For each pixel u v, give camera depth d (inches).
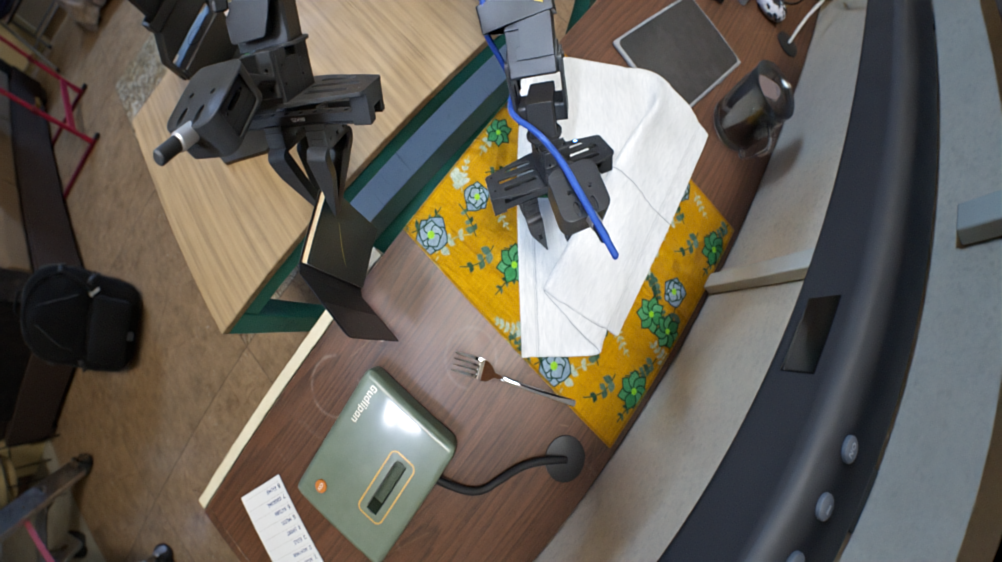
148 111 18.17
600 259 17.71
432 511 16.17
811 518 4.15
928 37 6.39
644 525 11.41
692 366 15.61
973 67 5.02
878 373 4.55
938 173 6.07
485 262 18.13
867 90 7.32
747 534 4.56
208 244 16.85
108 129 42.79
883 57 6.90
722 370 13.25
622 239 17.72
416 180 33.01
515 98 12.41
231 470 16.04
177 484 34.84
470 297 17.85
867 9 8.84
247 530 15.51
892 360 4.59
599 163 14.11
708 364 14.48
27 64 43.49
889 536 3.63
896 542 3.41
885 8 7.46
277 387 16.96
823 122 15.03
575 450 16.60
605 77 19.83
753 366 11.53
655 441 14.50
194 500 34.67
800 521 4.16
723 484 5.86
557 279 17.36
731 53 20.43
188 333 38.18
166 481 34.76
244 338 38.40
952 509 2.57
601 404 17.13
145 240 39.93
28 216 29.26
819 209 12.27
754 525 4.56
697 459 11.32
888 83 6.32
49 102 44.12
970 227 4.13
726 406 11.67
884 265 4.91
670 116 19.16
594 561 12.29
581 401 17.14
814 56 19.95
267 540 15.45
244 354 38.10
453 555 15.81
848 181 6.83
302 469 16.28
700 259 18.40
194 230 16.95
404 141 19.91
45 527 21.73
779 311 11.77
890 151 5.59
